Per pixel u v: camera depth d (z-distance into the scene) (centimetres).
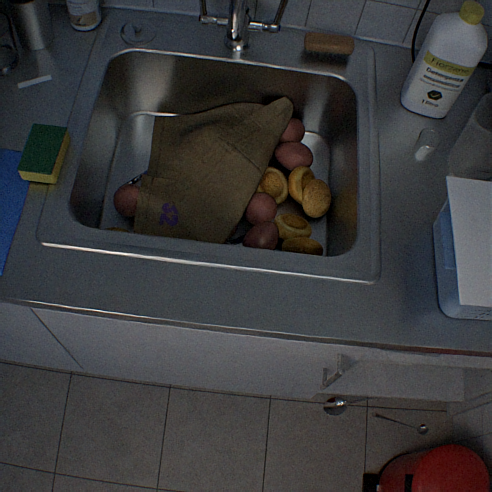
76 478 149.0
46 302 79.0
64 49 99.1
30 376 159.8
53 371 161.3
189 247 84.6
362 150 95.4
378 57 105.7
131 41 100.2
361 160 94.5
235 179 102.5
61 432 154.0
